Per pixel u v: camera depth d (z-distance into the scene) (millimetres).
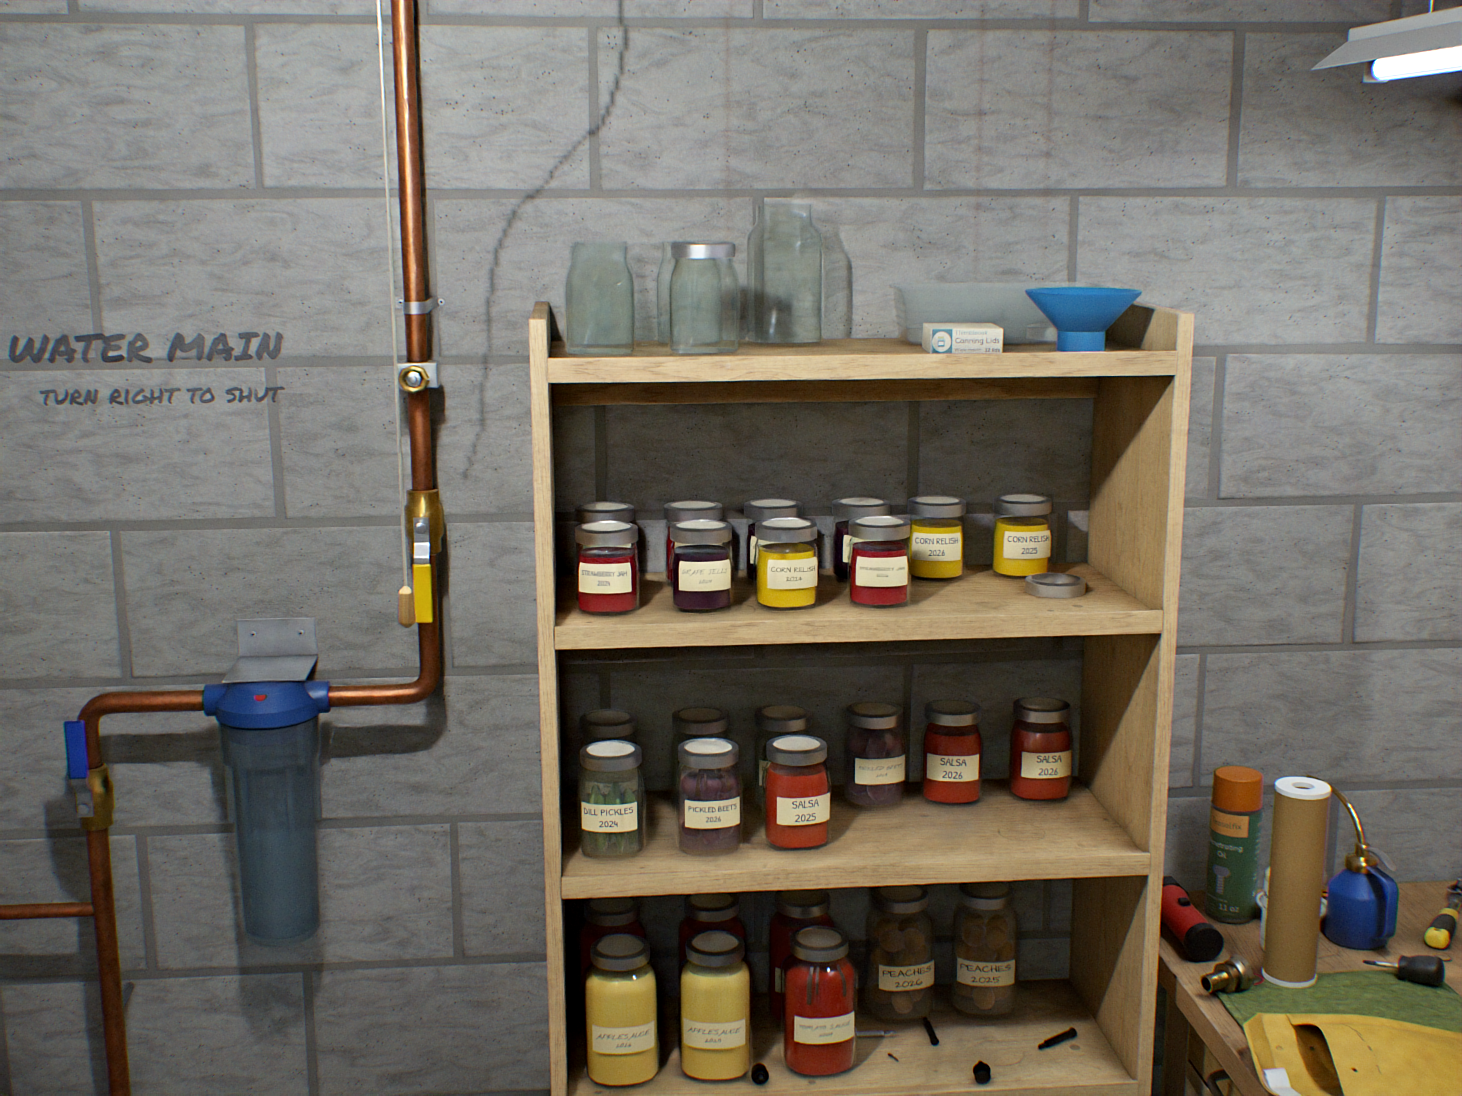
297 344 2091
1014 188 2137
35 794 2181
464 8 2026
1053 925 2360
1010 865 2005
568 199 2087
